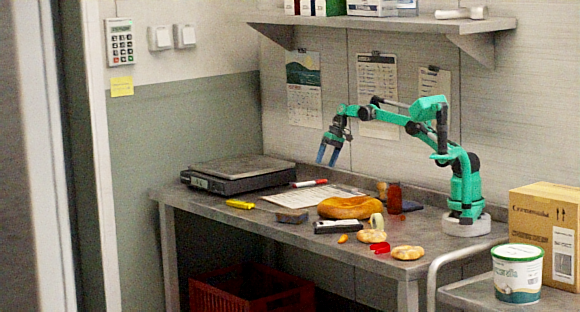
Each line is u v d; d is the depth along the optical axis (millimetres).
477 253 2957
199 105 4142
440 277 3616
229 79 4211
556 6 3055
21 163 899
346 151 3913
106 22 3822
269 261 4303
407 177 3670
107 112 3904
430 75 3500
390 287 3833
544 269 2854
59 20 3914
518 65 3200
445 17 3209
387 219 3410
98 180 3905
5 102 884
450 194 3218
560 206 2782
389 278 3829
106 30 3830
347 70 3836
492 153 3339
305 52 4011
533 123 3189
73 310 1210
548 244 2830
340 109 3471
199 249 4232
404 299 2959
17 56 887
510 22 3164
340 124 3468
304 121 4082
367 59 3737
